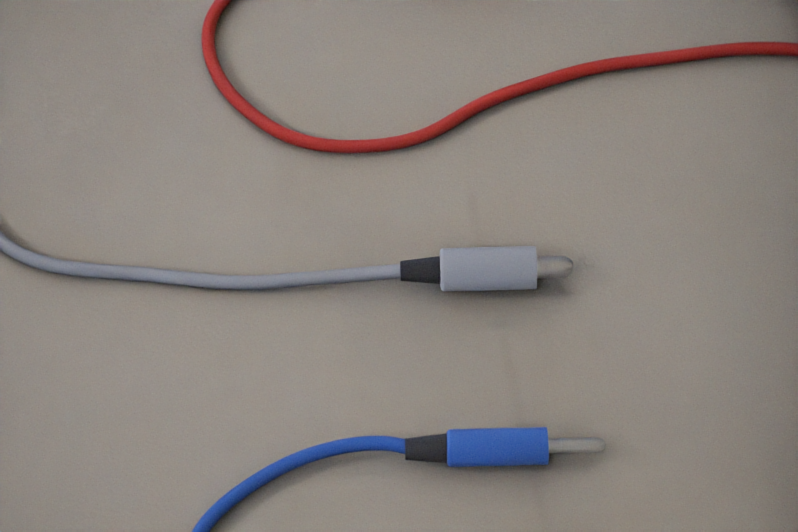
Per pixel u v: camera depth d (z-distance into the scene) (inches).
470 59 23.32
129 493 20.62
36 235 22.18
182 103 23.04
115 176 22.55
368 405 21.09
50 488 20.65
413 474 20.69
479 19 23.61
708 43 23.40
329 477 20.69
